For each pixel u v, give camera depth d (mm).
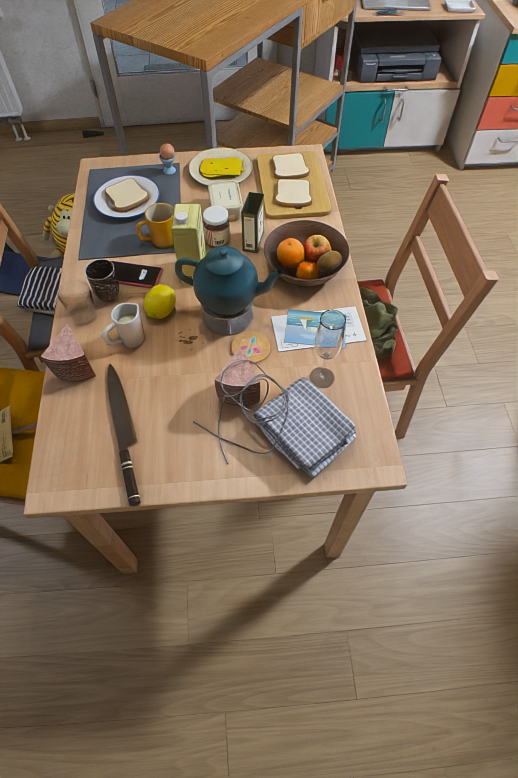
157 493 1070
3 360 2168
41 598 1665
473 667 1546
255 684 1532
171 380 1216
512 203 2668
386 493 1844
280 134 2572
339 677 1539
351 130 2740
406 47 2489
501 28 2271
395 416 2009
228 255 1138
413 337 2210
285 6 1745
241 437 1136
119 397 1183
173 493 1069
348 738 1455
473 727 1463
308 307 1329
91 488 1076
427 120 2720
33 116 2973
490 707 1489
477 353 2163
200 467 1099
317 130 2588
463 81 2679
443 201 1419
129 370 1232
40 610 1646
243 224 1358
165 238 1409
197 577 1698
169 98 2931
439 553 1730
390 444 1123
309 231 1407
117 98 2905
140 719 1485
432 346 1484
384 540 1756
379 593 1665
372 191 2723
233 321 1302
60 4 2499
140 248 1445
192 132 3024
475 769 1409
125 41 1672
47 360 1134
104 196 1547
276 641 1594
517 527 1773
